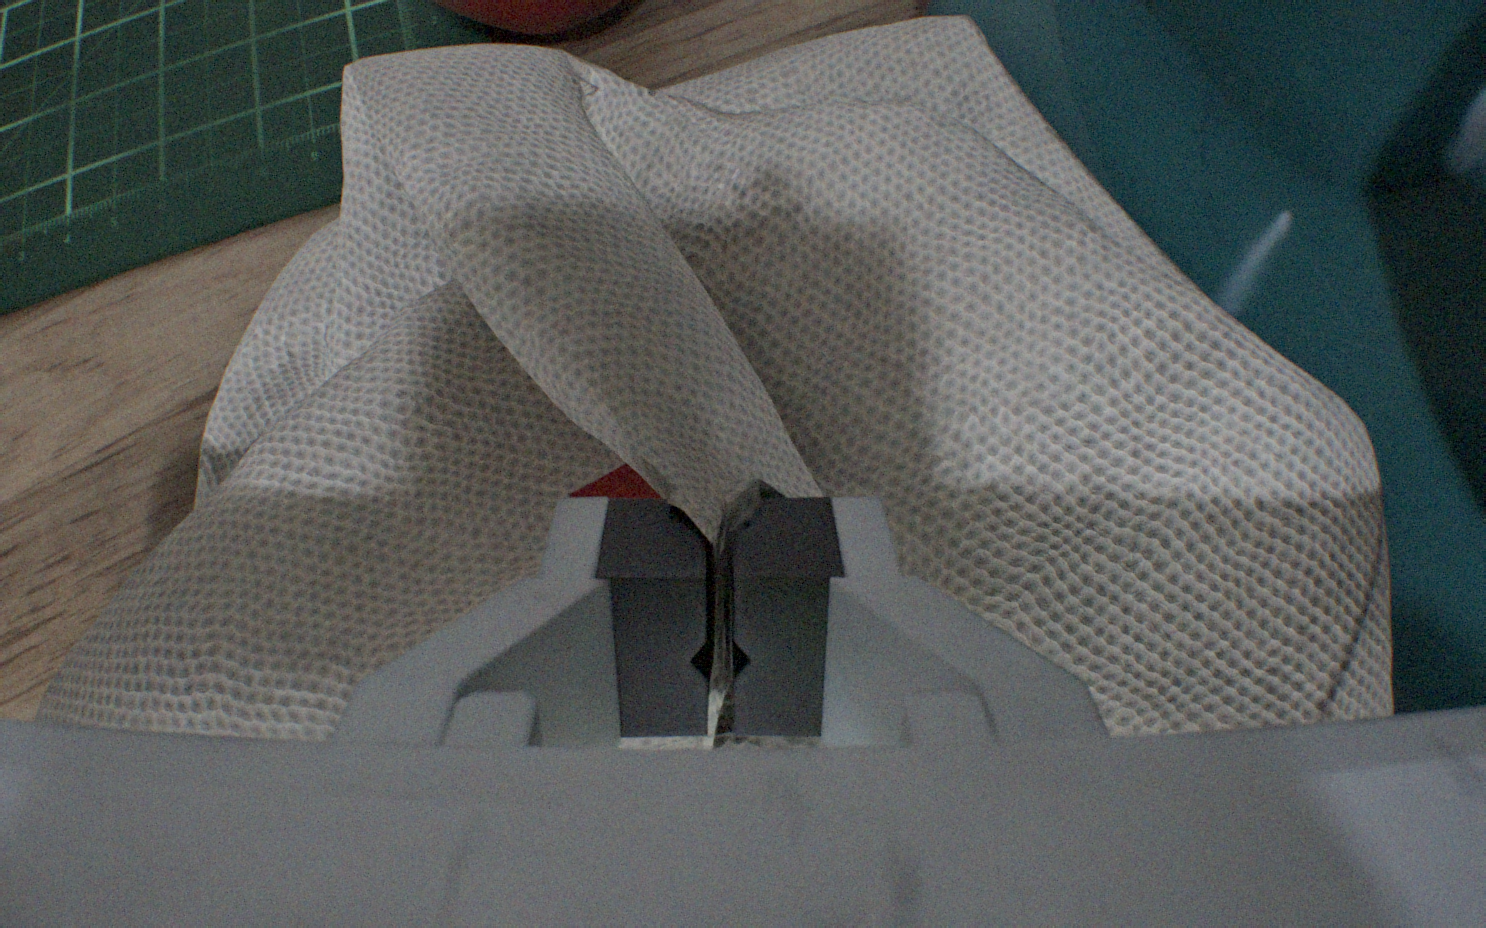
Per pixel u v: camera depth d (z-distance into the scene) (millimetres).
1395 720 60
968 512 147
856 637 90
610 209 146
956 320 154
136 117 239
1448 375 174
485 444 150
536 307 124
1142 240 179
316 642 125
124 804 53
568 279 128
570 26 232
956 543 146
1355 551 137
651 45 248
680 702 98
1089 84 198
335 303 174
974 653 80
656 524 100
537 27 226
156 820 52
